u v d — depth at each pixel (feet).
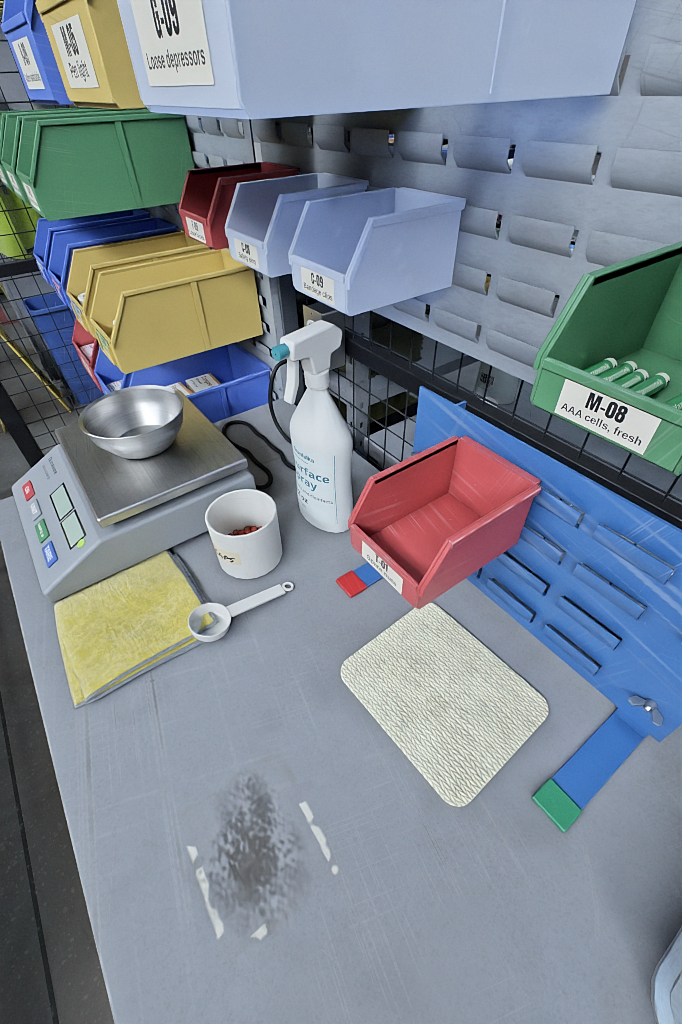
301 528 2.205
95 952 3.287
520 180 1.273
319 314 2.445
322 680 1.645
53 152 2.359
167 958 1.131
